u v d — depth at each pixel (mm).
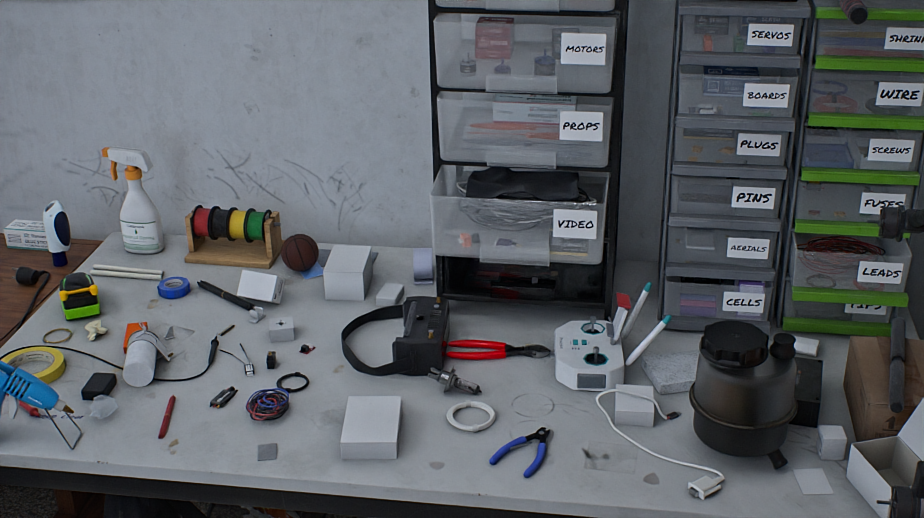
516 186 2073
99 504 2761
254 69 2391
